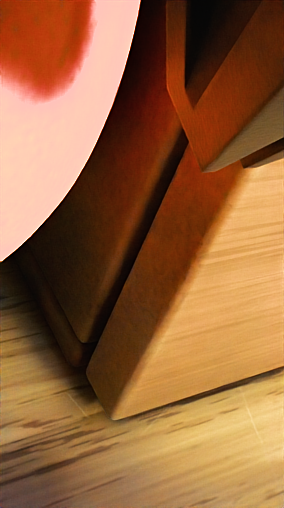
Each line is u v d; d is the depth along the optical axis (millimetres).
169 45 63
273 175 103
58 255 152
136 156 120
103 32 81
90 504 137
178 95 65
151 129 115
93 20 79
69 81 79
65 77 78
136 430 152
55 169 86
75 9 75
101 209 133
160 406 158
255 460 156
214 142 58
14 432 143
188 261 114
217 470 152
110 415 146
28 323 162
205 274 117
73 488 139
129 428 152
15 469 137
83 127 87
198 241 111
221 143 56
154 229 121
